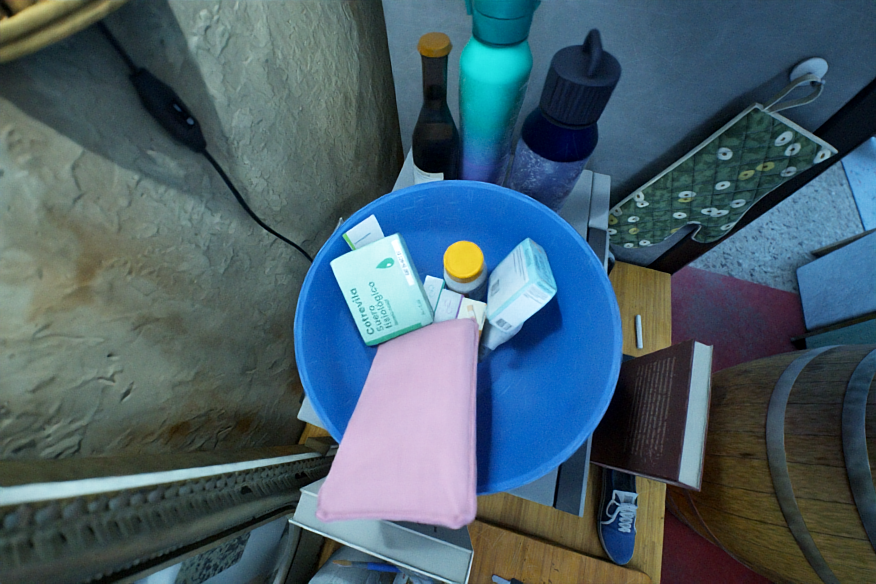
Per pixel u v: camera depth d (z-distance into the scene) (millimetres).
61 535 148
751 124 340
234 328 346
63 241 179
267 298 390
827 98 313
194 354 300
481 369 350
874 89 287
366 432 207
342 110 444
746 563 836
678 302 1532
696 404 345
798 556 643
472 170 400
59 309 185
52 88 155
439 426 192
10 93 140
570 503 299
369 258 284
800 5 258
